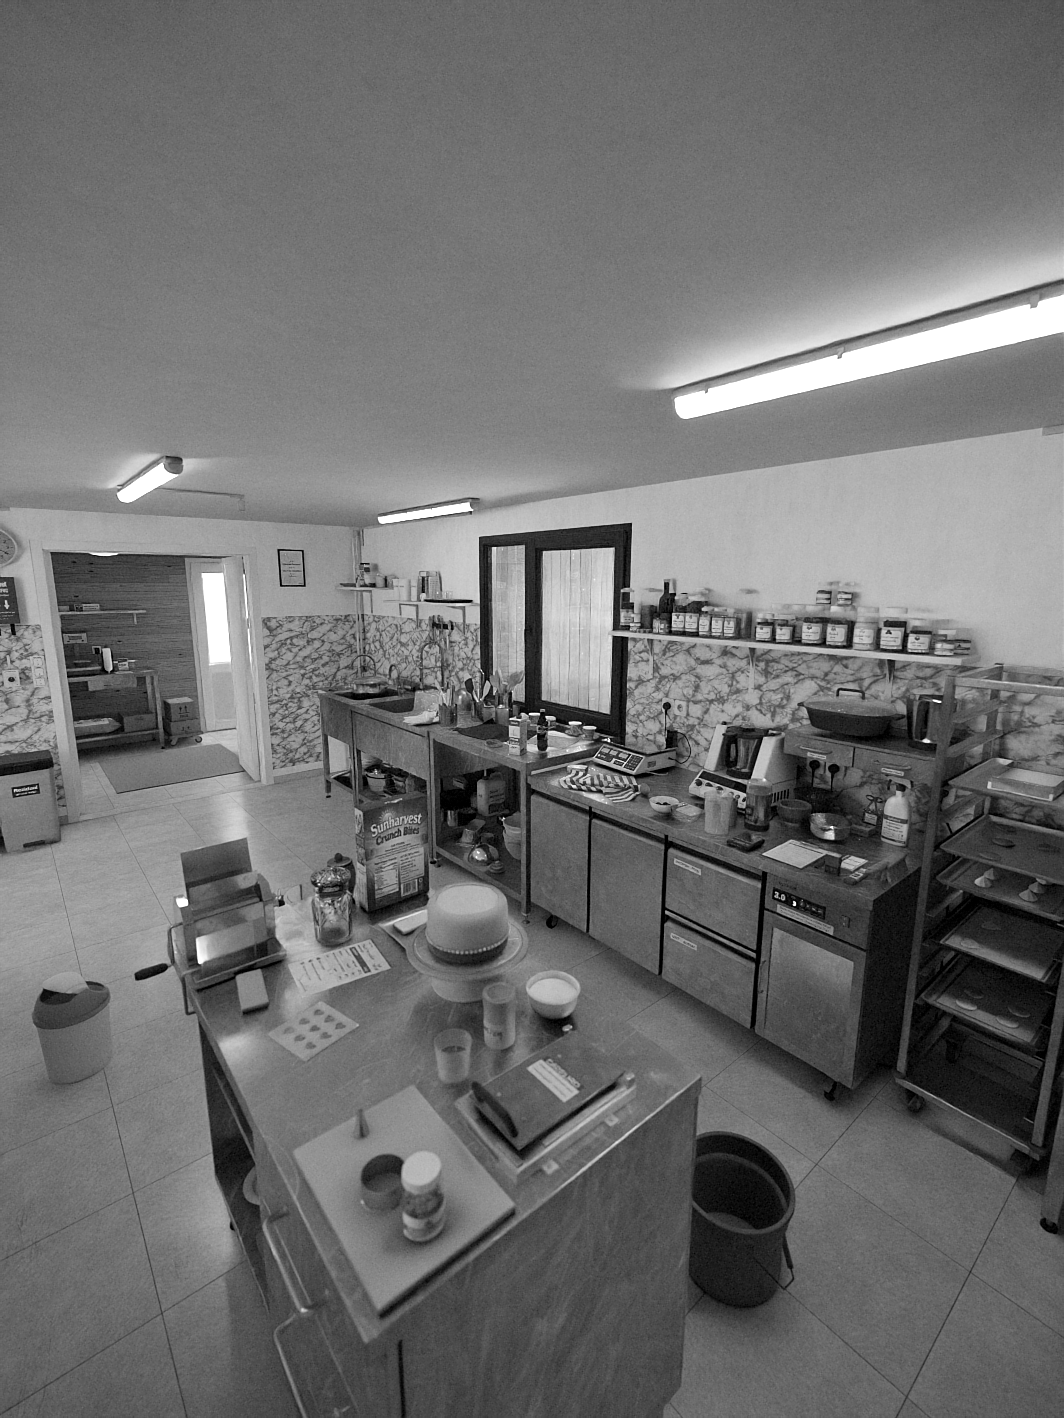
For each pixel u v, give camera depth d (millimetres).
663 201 863
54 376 1600
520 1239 934
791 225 920
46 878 3979
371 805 1776
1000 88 663
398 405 1863
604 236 950
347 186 831
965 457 2292
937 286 1108
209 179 816
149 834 4675
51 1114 2215
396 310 1211
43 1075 2390
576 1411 1103
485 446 2425
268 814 5082
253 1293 1658
